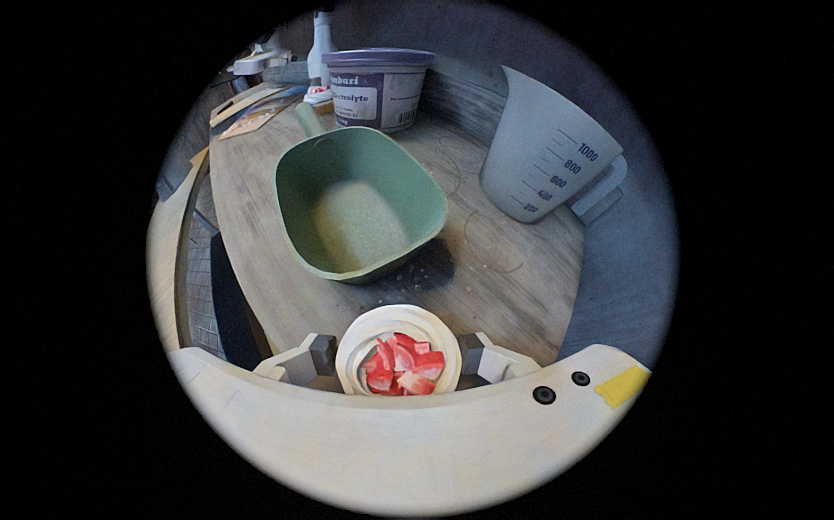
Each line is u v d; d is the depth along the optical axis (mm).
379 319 83
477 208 182
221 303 562
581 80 91
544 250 173
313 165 137
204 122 737
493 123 220
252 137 208
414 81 167
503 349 73
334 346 83
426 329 83
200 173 368
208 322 666
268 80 488
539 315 139
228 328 525
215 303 551
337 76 142
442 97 236
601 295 264
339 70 134
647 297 158
